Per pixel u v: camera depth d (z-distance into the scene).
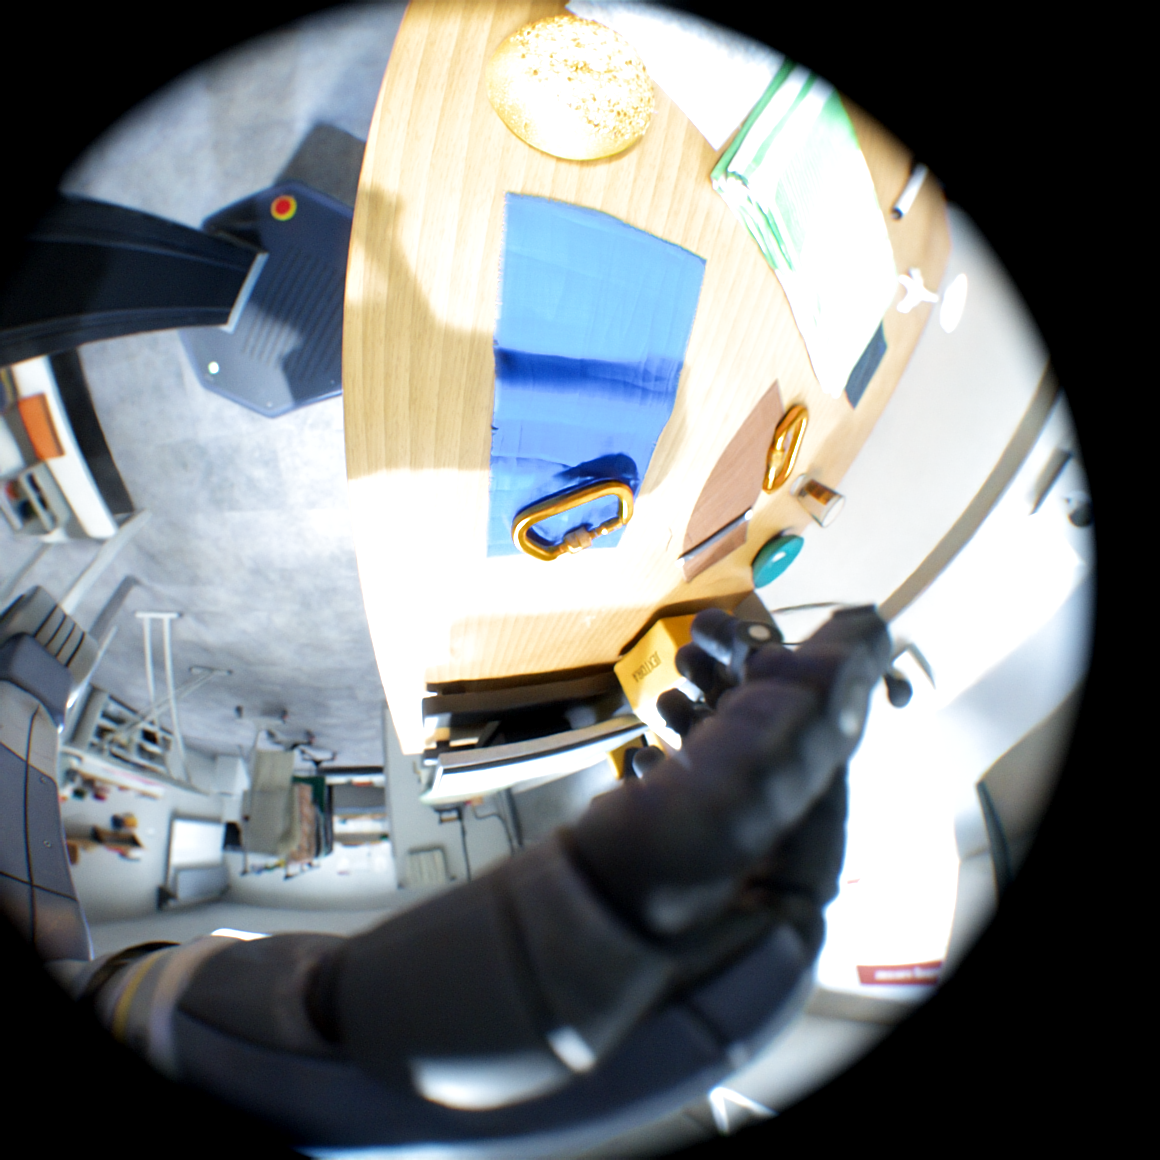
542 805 1.259
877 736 0.183
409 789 1.790
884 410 0.160
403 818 1.627
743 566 0.343
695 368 0.138
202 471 0.684
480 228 0.075
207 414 0.572
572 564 0.255
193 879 1.587
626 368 0.134
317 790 2.643
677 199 0.059
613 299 0.105
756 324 0.111
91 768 0.917
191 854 1.856
